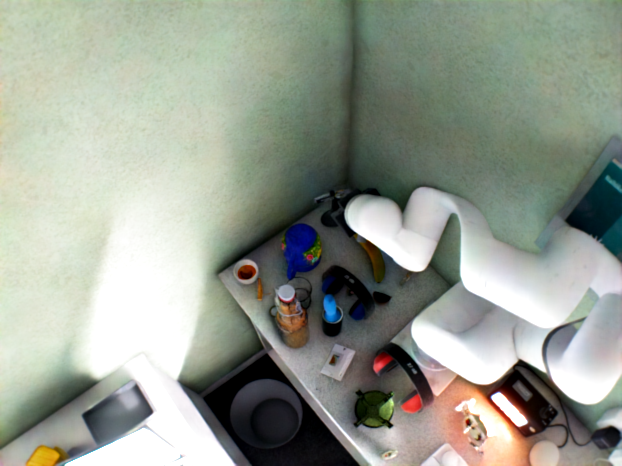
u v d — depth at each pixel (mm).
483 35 558
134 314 1024
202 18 580
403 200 1043
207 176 851
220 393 1820
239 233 1078
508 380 861
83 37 483
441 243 1008
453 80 669
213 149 806
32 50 447
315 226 1187
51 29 445
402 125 867
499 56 559
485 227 604
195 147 772
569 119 519
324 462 1649
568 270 469
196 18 574
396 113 859
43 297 766
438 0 583
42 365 908
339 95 930
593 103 470
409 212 695
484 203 791
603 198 515
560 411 886
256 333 1662
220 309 1312
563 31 445
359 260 1128
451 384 949
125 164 690
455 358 644
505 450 856
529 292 485
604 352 439
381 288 1085
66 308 836
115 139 639
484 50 575
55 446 1010
